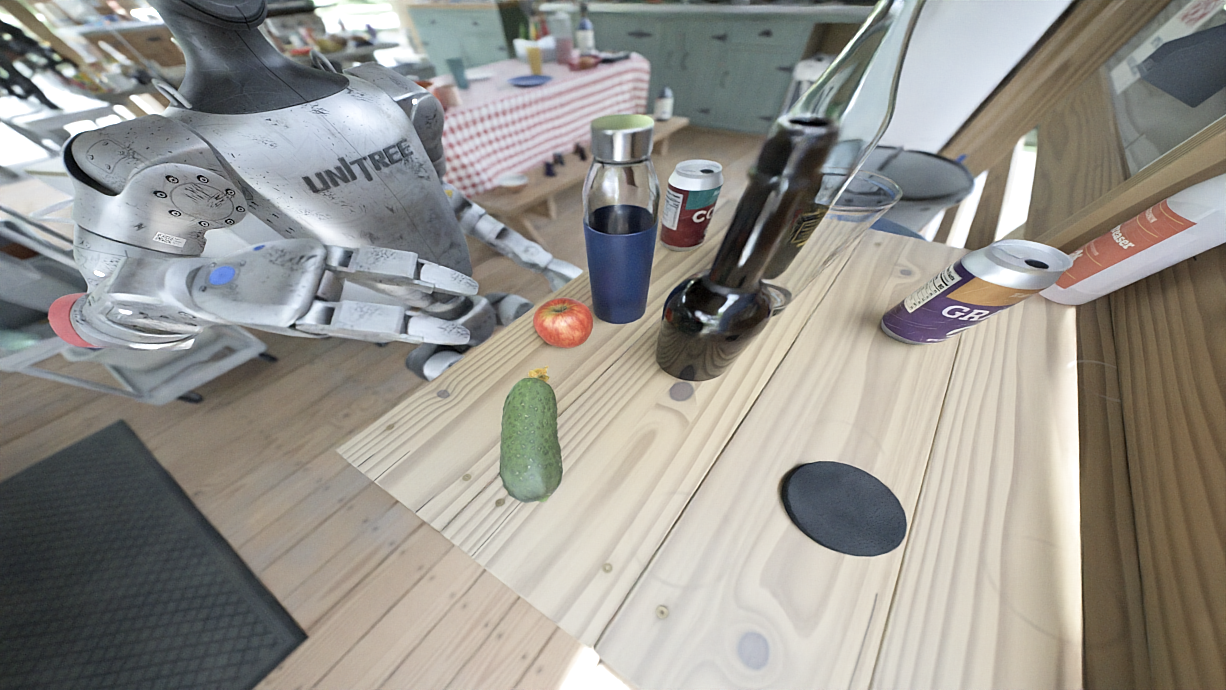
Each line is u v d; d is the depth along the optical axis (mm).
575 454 282
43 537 1052
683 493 258
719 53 2545
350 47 2611
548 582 225
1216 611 182
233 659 849
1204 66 431
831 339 352
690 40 2566
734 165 2641
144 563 995
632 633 207
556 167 1735
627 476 268
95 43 2969
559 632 864
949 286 279
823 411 299
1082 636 198
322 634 879
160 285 199
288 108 280
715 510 250
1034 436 277
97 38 2963
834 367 329
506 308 692
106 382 1455
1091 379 310
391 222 375
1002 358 329
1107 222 363
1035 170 783
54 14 2948
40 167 794
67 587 963
